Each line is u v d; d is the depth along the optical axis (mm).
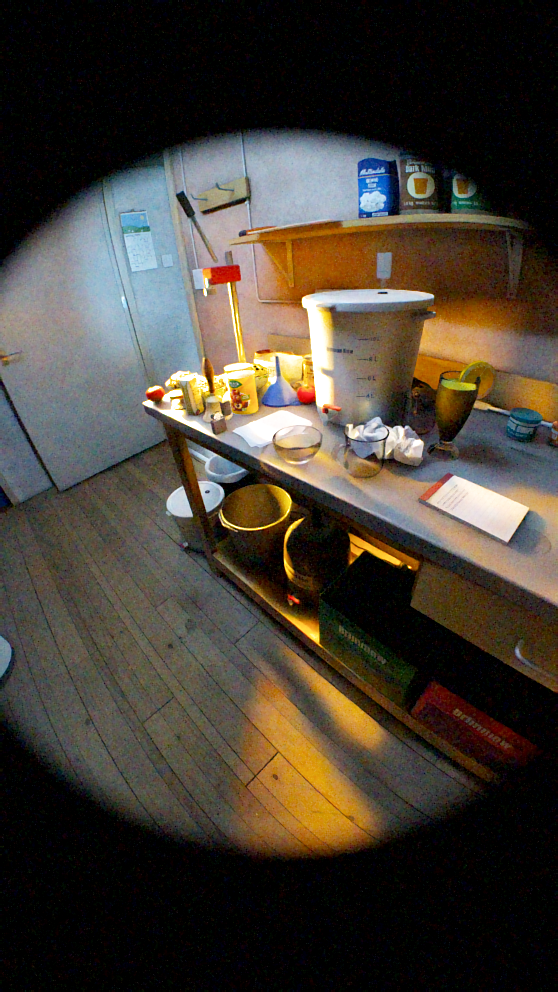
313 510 1020
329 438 730
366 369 663
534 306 646
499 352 754
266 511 1450
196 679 1153
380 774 868
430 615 564
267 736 985
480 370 535
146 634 1313
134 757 938
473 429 719
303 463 654
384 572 1010
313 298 697
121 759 931
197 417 885
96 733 996
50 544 1798
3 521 2011
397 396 718
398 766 879
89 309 1921
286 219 968
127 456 2530
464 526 477
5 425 1927
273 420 819
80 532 1867
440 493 532
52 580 1575
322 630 985
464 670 763
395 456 610
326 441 720
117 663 1211
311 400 878
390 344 628
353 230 776
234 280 942
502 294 682
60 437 2088
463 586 479
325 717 1021
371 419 740
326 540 1046
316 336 691
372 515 520
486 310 726
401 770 869
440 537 464
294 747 954
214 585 1497
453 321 796
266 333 1298
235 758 936
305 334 1163
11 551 1767
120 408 2344
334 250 919
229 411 792
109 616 1391
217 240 1218
